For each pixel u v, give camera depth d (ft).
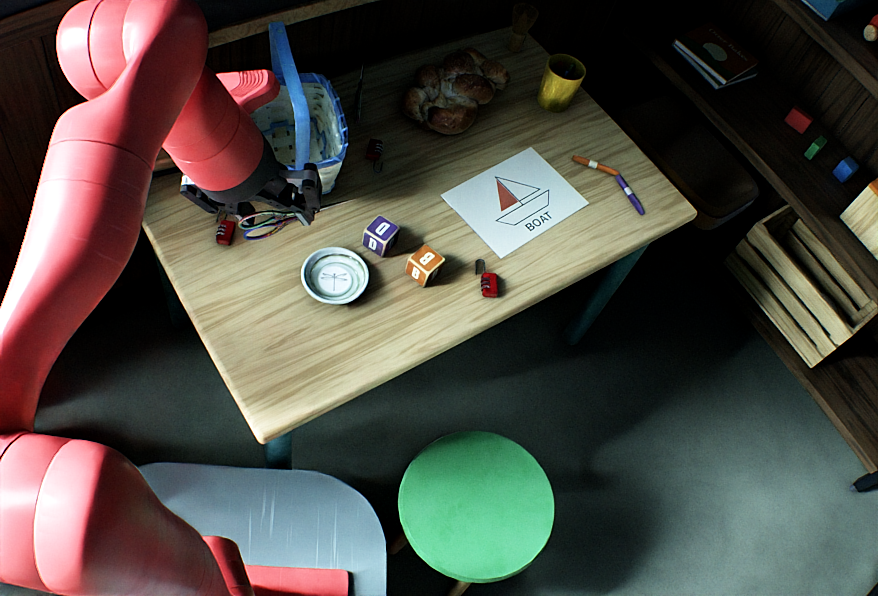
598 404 5.406
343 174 3.904
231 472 3.697
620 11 5.644
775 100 5.378
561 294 5.859
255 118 3.802
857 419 5.280
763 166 4.980
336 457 4.848
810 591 4.887
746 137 5.058
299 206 2.389
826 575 4.972
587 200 4.122
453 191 3.970
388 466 4.881
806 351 5.418
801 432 5.591
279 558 3.517
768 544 5.037
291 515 3.642
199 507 3.571
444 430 5.088
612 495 5.048
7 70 3.006
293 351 3.325
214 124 1.810
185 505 3.561
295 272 3.540
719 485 5.226
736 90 5.333
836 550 5.093
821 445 5.560
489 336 5.542
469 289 3.669
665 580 4.779
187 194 2.286
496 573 3.667
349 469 4.821
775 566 4.953
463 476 3.914
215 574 1.982
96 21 1.457
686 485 5.182
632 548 4.865
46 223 1.328
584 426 5.292
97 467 1.224
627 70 6.544
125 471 1.298
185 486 3.611
